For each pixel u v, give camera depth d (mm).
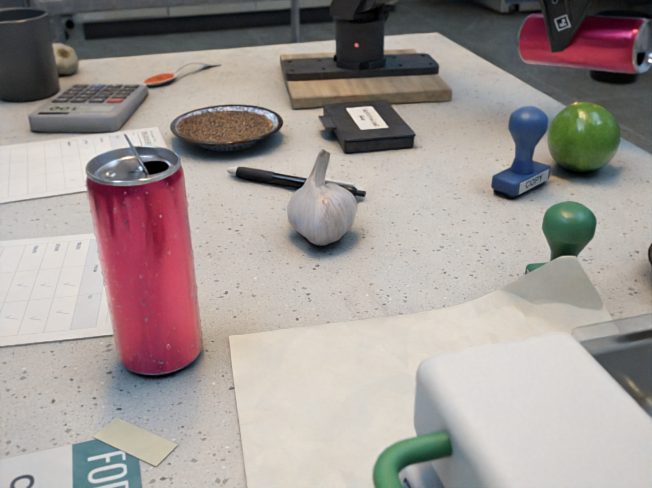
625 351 298
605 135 673
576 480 223
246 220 632
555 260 477
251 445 398
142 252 404
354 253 581
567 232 471
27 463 389
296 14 1944
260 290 535
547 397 256
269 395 433
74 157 755
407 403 426
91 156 757
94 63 1071
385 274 553
